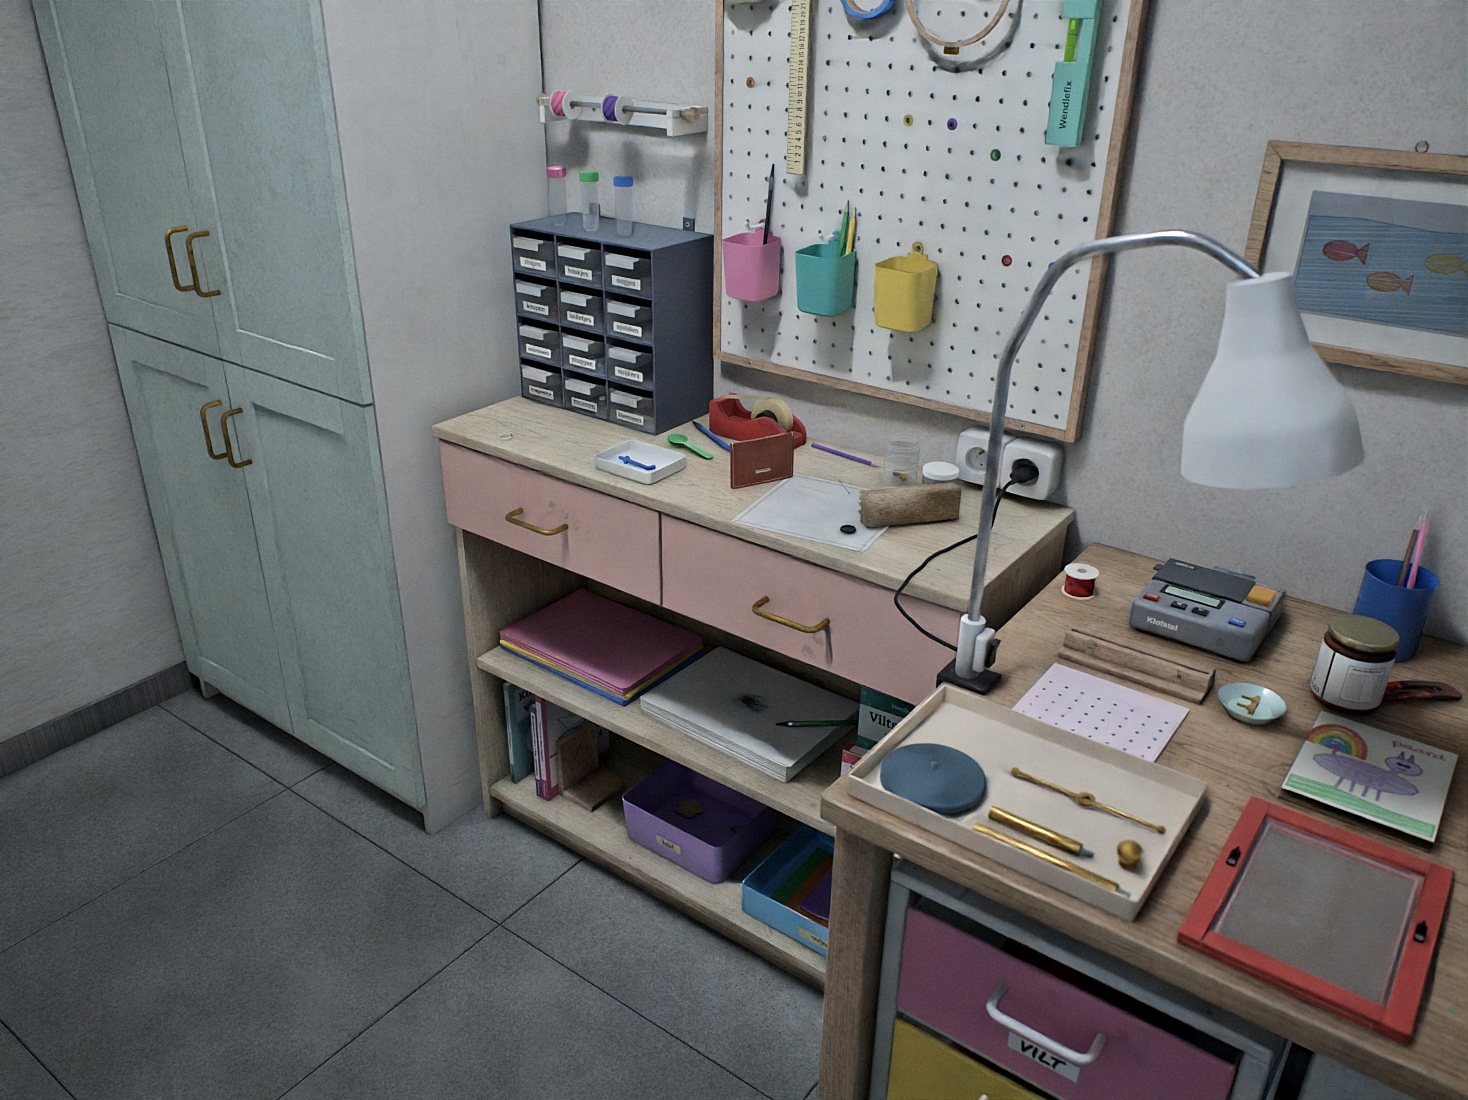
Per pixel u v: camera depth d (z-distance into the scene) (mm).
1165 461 1485
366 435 1785
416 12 1644
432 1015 1782
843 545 1465
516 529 1808
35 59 2001
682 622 2110
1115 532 1562
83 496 2280
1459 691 1255
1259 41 1257
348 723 2170
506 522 1817
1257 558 1458
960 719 1190
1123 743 1153
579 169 1905
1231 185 1324
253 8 1595
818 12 1528
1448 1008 863
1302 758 1125
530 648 2014
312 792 2264
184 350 2030
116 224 2030
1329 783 1088
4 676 2253
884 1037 1223
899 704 1656
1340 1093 889
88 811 2203
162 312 2029
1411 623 1284
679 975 1861
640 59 1754
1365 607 1306
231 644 2353
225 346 1942
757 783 1733
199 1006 1792
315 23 1528
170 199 1896
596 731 2170
